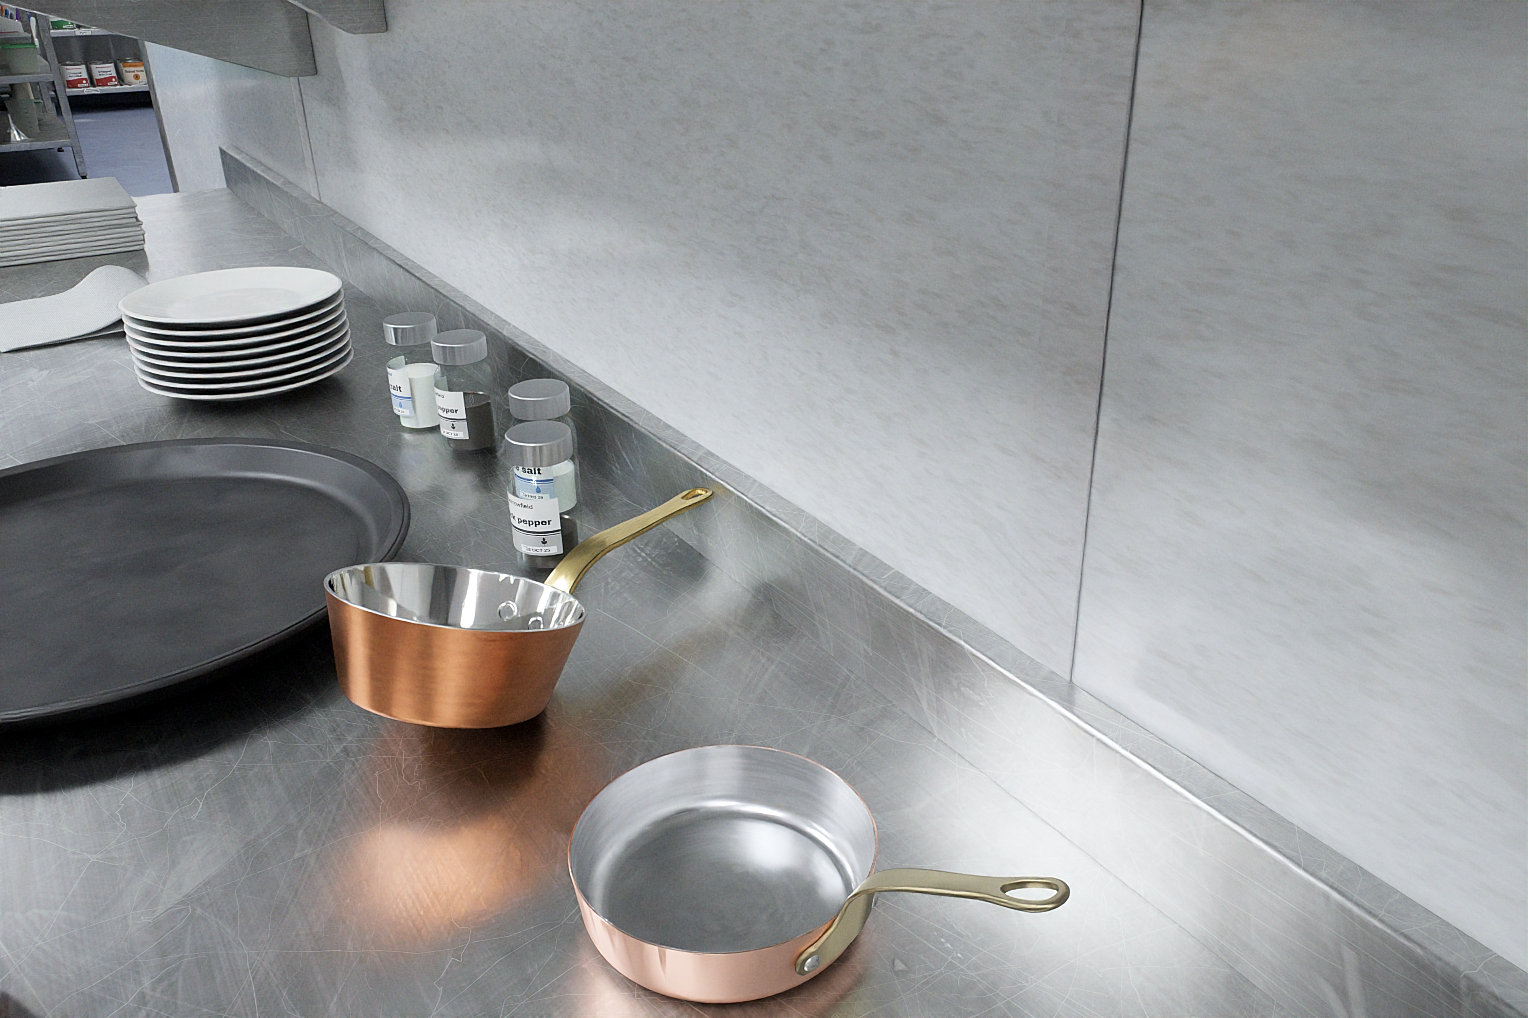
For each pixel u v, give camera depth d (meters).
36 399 1.045
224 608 0.716
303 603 0.720
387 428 0.973
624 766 0.581
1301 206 0.387
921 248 0.547
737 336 0.706
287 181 1.575
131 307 1.008
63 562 0.772
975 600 0.577
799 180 0.615
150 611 0.715
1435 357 0.363
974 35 0.488
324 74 1.315
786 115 0.611
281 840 0.540
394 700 0.557
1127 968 0.466
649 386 0.823
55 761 0.595
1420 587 0.385
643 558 0.768
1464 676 0.380
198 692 0.645
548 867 0.521
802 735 0.600
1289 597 0.427
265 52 1.304
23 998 0.466
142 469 0.883
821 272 0.618
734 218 0.677
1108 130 0.440
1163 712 0.491
